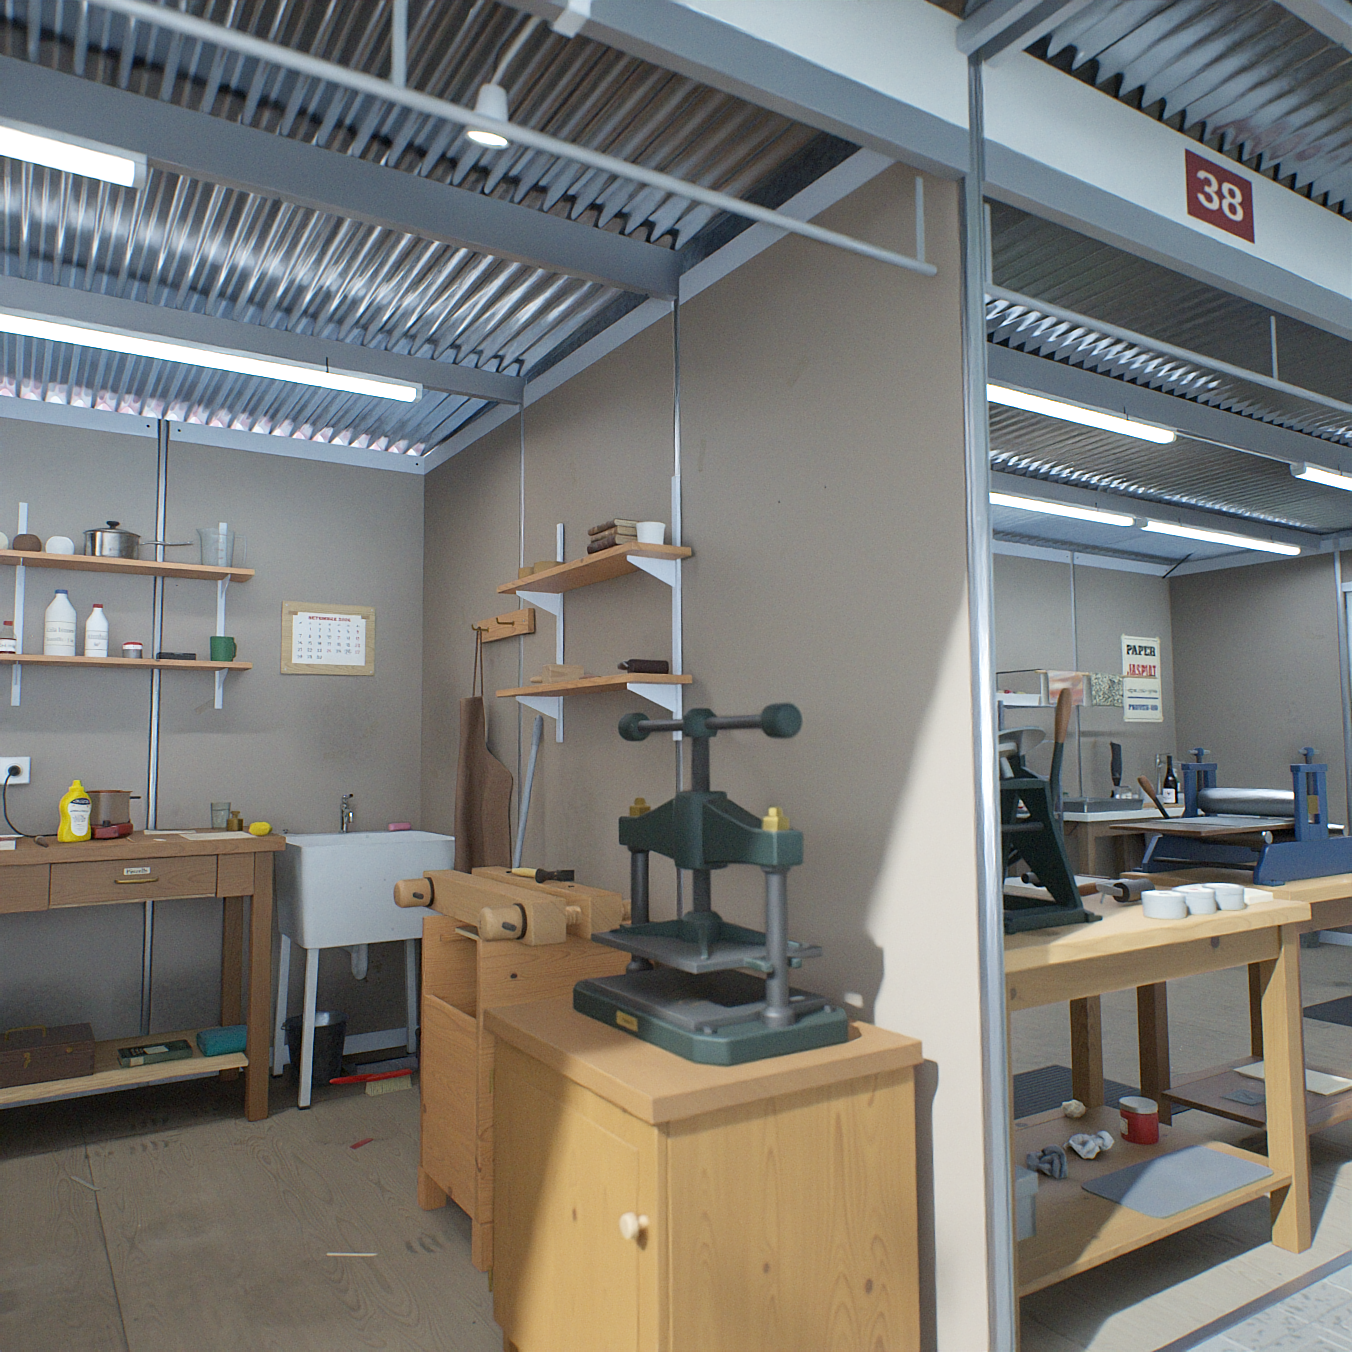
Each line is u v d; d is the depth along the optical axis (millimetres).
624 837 2236
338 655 4210
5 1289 2340
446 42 2022
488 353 3449
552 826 3310
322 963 4111
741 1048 1743
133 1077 3241
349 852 3605
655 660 2649
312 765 4141
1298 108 2262
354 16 1965
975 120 1954
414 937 3724
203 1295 2310
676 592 2712
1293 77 2185
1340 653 6332
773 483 2409
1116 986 2186
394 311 3130
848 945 2143
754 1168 1688
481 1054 2451
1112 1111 2909
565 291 3017
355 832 4166
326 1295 2306
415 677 4386
